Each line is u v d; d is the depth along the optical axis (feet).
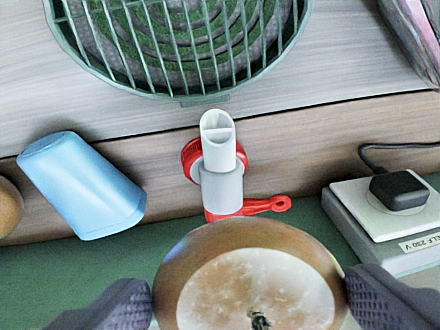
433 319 0.197
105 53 0.686
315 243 0.394
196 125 0.893
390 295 0.254
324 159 1.037
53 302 0.863
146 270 0.942
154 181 0.997
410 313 0.212
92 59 0.686
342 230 0.937
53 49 0.682
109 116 0.819
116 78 0.696
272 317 0.332
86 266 0.985
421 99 0.922
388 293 0.259
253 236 0.370
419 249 0.743
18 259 1.039
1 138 0.814
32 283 0.935
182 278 0.349
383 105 0.919
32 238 1.103
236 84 0.710
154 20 0.649
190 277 0.344
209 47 0.696
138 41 0.665
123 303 0.304
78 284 0.922
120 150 0.897
